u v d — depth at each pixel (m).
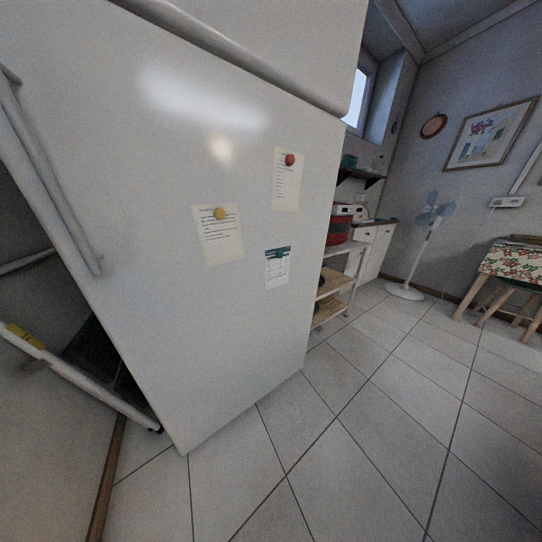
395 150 1.786
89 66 0.189
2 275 0.380
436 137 1.507
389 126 1.596
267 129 0.328
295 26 0.290
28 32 0.163
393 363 0.991
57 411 0.433
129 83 0.211
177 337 0.389
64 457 0.422
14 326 0.341
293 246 0.500
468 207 1.429
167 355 0.392
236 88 0.275
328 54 0.342
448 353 1.063
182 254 0.325
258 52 0.274
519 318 1.255
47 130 0.189
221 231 0.353
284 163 0.377
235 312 0.465
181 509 0.509
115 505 0.514
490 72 1.209
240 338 0.519
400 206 1.852
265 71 0.296
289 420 0.722
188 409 0.505
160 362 0.388
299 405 0.777
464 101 1.334
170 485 0.552
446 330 1.262
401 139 1.724
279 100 0.321
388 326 1.298
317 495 0.536
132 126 0.226
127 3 0.196
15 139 0.180
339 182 1.434
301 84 0.335
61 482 0.401
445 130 1.452
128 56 0.202
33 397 0.384
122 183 0.241
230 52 0.259
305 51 0.315
